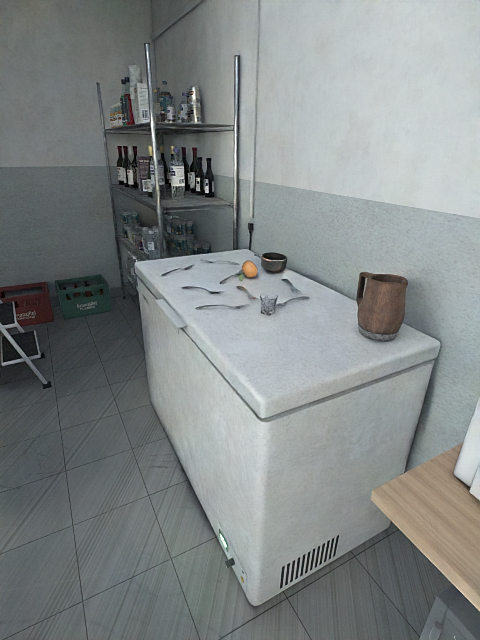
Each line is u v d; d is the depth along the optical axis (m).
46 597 1.232
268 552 1.078
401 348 1.047
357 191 1.407
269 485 0.956
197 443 1.377
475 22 0.956
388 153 1.257
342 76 1.370
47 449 1.826
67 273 3.361
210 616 1.189
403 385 1.080
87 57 2.842
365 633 1.154
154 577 1.294
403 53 1.144
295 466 0.979
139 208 3.441
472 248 1.067
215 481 1.262
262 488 0.952
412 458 1.408
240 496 1.071
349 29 1.305
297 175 1.706
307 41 1.495
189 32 2.414
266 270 1.687
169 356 1.512
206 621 1.177
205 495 1.411
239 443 1.001
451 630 0.853
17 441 1.872
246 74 1.922
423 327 1.260
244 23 1.855
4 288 3.125
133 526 1.465
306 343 1.065
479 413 0.685
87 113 2.977
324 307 1.307
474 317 1.099
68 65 2.806
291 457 0.955
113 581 1.280
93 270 3.458
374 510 1.304
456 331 1.157
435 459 0.806
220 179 2.406
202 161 2.602
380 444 1.147
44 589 1.254
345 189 1.460
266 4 1.678
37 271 3.239
